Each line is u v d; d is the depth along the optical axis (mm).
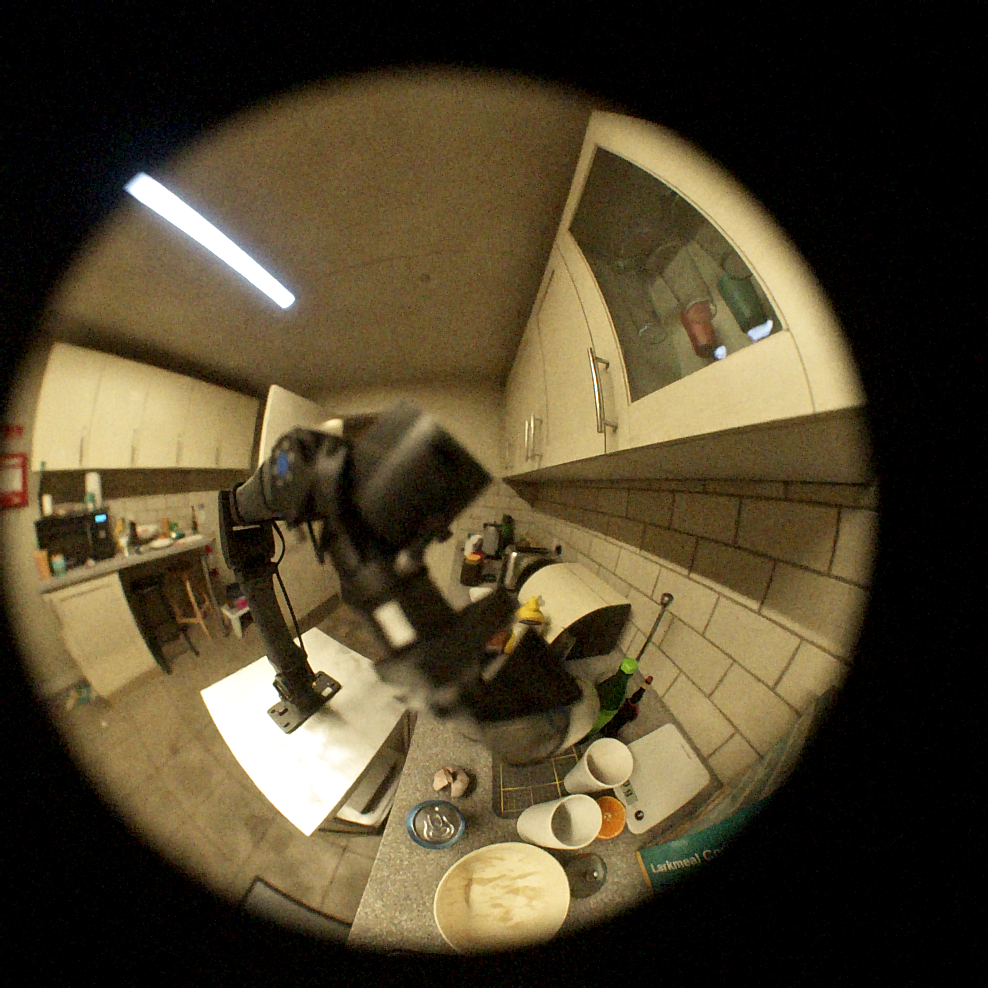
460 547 1542
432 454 89
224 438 1132
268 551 260
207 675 544
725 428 56
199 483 1095
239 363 915
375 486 101
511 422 1201
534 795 91
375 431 102
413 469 93
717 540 160
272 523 247
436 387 1607
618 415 237
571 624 406
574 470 560
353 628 1643
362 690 347
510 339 961
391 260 443
